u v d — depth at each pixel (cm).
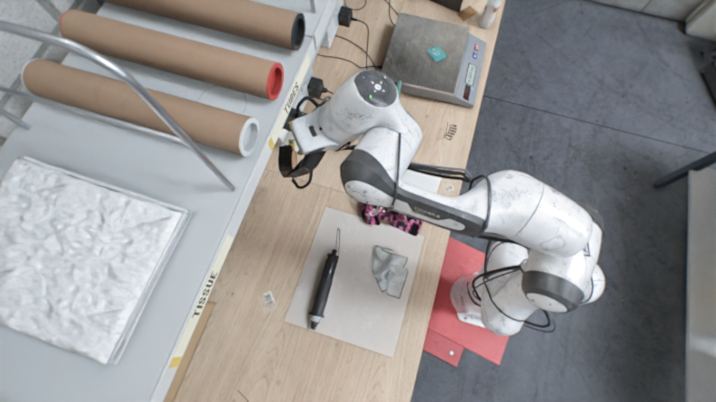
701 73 247.9
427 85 129.7
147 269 44.2
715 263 179.2
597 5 269.0
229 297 112.8
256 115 53.5
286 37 53.6
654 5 258.9
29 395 41.4
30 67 50.0
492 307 92.9
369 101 55.4
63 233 45.7
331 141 66.5
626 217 214.9
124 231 45.7
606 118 237.2
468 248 136.2
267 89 50.4
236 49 57.5
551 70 249.8
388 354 107.1
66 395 41.4
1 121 57.4
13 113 58.8
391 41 136.2
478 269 133.6
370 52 143.8
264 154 52.3
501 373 187.3
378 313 110.9
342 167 59.6
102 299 43.0
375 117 57.9
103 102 48.9
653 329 194.3
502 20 264.4
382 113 57.3
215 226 47.9
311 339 108.7
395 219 120.8
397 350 107.7
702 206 189.0
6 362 42.5
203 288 45.6
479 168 225.5
